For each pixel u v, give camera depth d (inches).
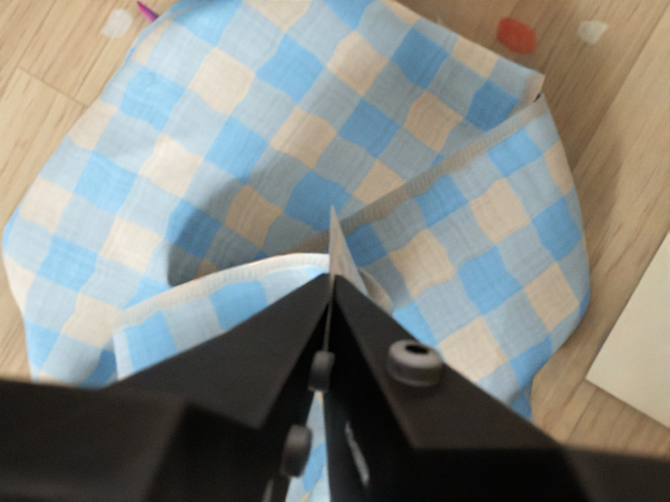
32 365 6.33
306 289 3.37
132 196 5.92
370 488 2.19
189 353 2.19
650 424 6.92
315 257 4.37
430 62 6.07
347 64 5.87
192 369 2.05
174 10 5.85
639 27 6.95
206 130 5.73
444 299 5.42
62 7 6.83
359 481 2.37
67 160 5.81
